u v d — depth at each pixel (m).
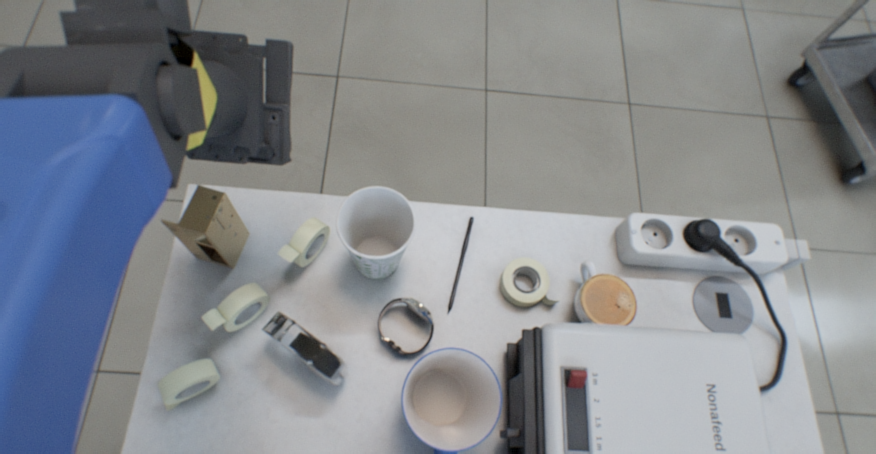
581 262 0.661
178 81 0.270
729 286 0.663
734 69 1.796
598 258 0.665
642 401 0.505
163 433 0.547
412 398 0.569
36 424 0.159
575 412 0.495
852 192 1.647
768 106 1.748
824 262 1.546
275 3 1.731
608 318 0.590
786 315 0.658
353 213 0.574
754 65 1.810
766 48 1.844
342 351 0.595
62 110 0.222
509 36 1.764
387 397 0.580
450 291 0.632
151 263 1.373
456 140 1.593
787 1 1.940
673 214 1.563
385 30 1.728
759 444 0.499
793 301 1.490
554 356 0.515
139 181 0.238
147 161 0.241
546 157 1.598
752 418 0.508
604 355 0.519
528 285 0.643
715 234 0.619
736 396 0.515
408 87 1.651
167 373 0.570
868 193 1.651
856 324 1.481
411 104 1.628
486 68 1.708
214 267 0.618
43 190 0.194
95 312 0.202
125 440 0.542
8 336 0.157
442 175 1.544
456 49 1.724
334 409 0.571
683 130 1.681
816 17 1.921
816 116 1.749
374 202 0.576
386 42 1.710
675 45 1.813
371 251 0.636
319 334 0.599
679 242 0.638
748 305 0.656
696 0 1.903
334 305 0.613
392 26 1.737
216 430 0.553
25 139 0.209
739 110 1.731
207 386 0.558
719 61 1.803
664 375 0.516
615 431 0.492
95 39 0.291
